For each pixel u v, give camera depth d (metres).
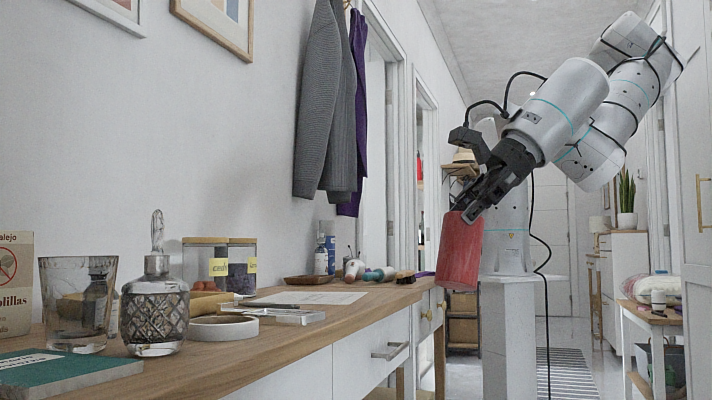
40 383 0.408
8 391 0.405
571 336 5.617
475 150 0.941
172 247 1.157
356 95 2.122
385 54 3.289
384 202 3.314
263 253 1.551
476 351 4.841
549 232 7.288
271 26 1.643
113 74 1.007
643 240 4.338
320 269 1.804
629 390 3.149
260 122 1.557
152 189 1.101
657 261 4.164
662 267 4.141
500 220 1.463
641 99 1.111
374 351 1.081
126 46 1.042
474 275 0.871
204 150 1.283
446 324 4.604
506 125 0.953
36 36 0.850
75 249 0.911
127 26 1.019
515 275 1.427
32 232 0.717
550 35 4.759
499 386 1.443
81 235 0.924
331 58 1.782
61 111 0.891
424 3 4.014
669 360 2.802
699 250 2.056
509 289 1.445
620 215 4.448
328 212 2.063
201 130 1.274
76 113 0.921
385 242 3.296
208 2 1.298
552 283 7.228
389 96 3.404
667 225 4.163
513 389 1.425
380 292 1.333
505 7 4.196
